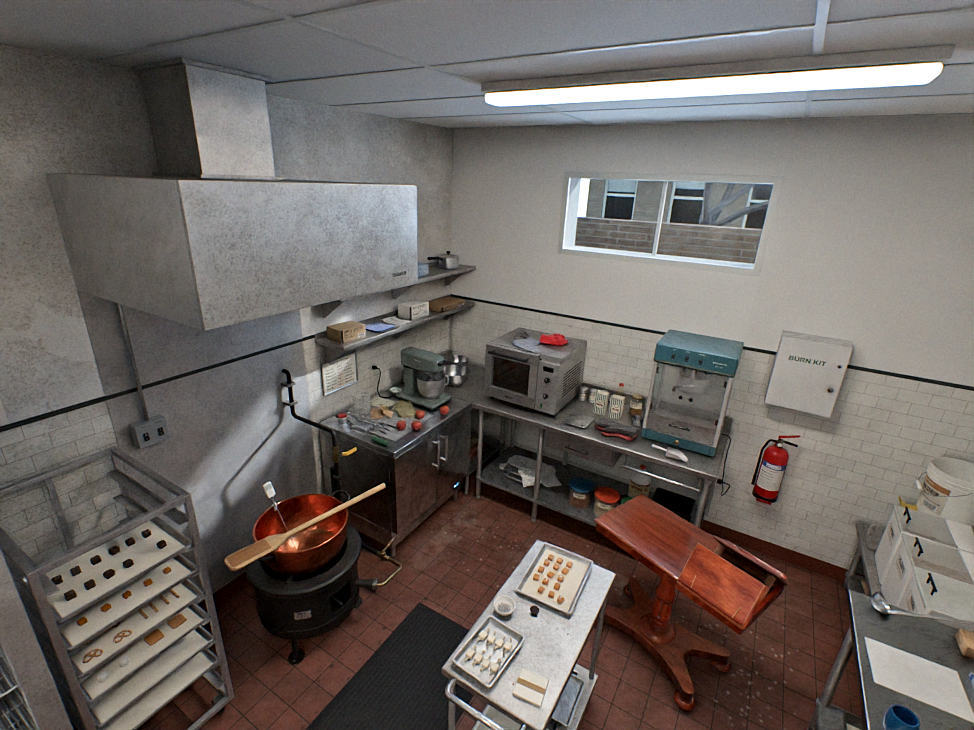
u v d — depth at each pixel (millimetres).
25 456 1978
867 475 3045
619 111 2670
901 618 1991
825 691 2256
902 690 1700
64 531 2112
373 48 1541
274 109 2568
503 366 3850
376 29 1359
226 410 2705
